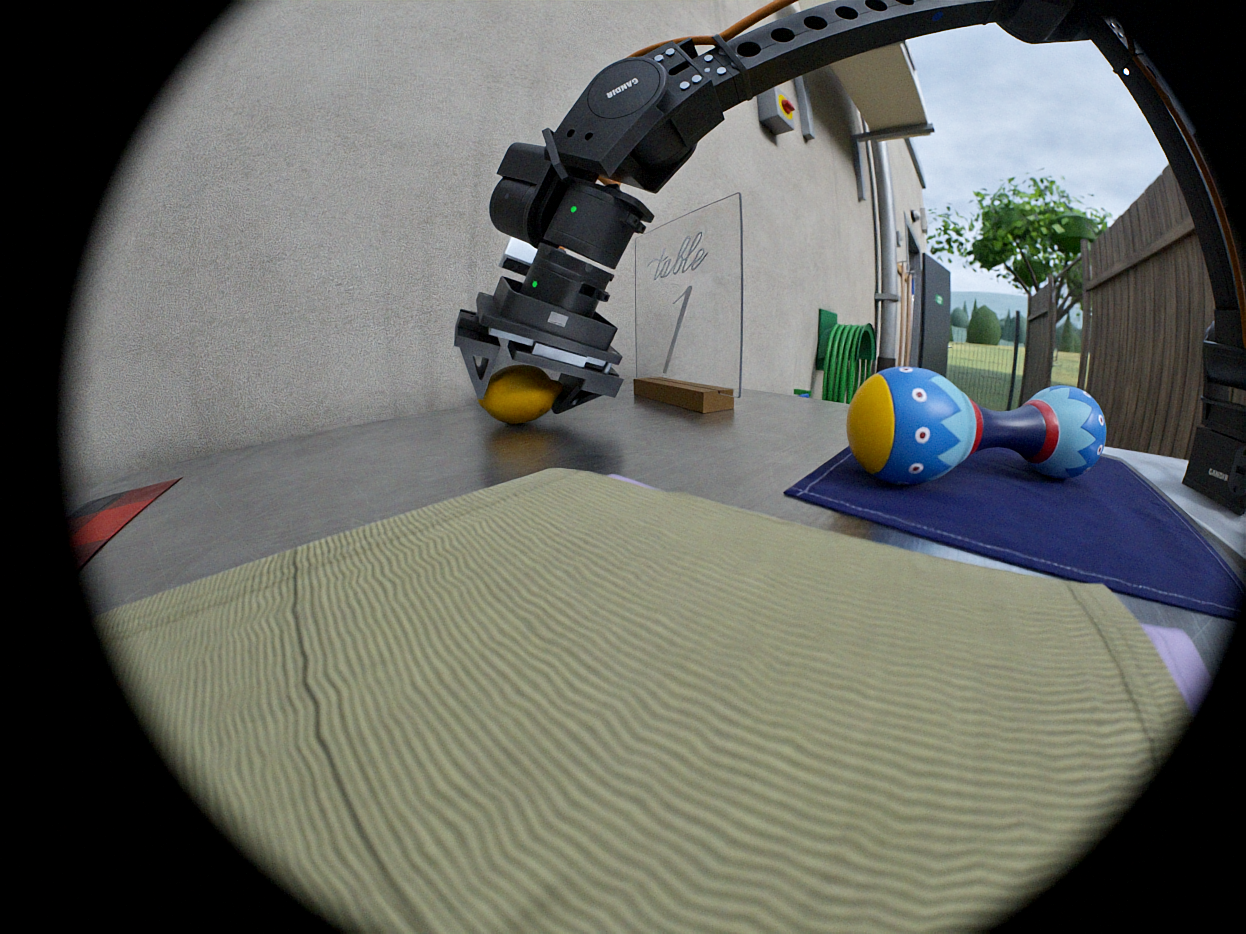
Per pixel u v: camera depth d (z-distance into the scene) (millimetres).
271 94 106
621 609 69
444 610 62
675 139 183
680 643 60
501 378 243
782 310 842
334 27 110
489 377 230
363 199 237
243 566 52
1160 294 380
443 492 139
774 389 874
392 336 301
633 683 51
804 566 83
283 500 109
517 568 81
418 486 143
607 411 312
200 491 93
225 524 76
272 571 56
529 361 214
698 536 99
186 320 123
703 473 168
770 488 149
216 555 58
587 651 57
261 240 169
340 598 57
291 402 231
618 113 151
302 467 152
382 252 271
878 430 127
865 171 1294
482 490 131
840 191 1060
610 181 240
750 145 650
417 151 259
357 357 278
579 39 328
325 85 148
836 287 1099
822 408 326
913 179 2625
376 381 297
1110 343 834
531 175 192
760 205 709
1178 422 329
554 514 110
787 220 803
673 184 525
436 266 318
